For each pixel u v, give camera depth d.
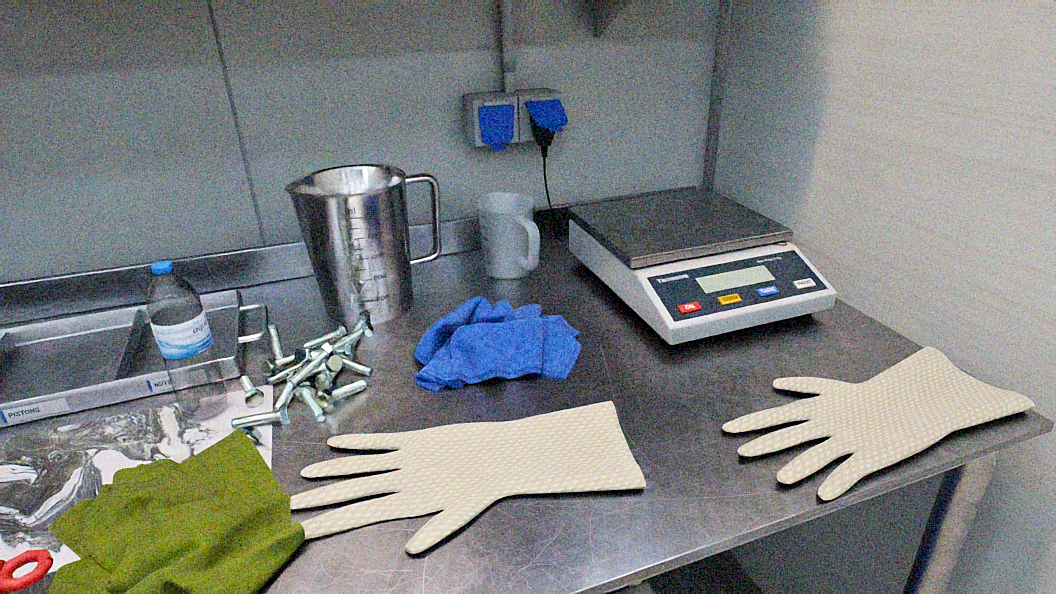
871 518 0.994
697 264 0.852
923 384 0.709
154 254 0.961
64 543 0.530
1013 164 0.700
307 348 0.729
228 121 0.923
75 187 0.888
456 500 0.560
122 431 0.665
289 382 0.717
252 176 0.966
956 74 0.743
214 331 0.849
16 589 0.427
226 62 0.892
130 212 0.926
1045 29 0.647
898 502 0.937
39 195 0.876
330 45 0.930
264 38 0.896
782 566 1.242
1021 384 0.733
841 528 1.063
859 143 0.893
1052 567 0.735
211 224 0.973
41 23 0.801
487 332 0.747
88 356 0.796
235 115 0.926
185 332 0.629
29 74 0.818
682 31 1.122
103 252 0.935
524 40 1.029
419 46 0.975
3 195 0.861
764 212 1.112
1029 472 0.742
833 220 0.964
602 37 1.074
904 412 0.664
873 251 0.902
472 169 1.087
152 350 0.807
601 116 1.133
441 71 1.002
